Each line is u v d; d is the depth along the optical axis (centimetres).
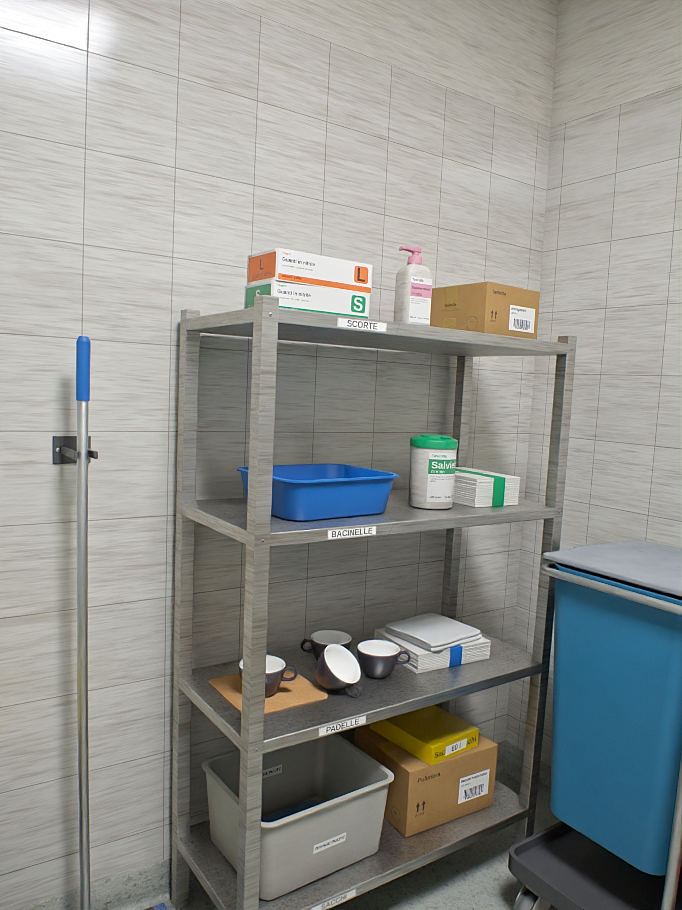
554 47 219.6
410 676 171.0
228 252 165.3
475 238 209.6
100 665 159.3
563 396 175.5
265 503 129.9
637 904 157.9
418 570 212.1
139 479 159.6
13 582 146.4
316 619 192.6
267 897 148.3
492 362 219.8
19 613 147.8
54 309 144.8
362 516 153.3
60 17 138.3
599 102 207.3
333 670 164.2
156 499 162.4
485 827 178.7
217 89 158.9
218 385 167.9
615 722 151.4
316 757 187.6
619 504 205.9
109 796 164.1
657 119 192.0
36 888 156.4
